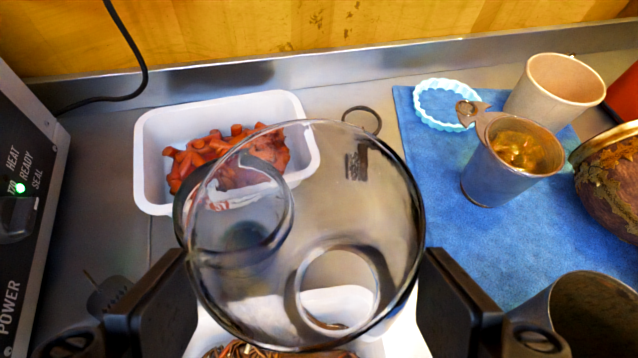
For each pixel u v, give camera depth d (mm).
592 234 379
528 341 74
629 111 462
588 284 259
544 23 554
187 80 425
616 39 565
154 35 424
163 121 384
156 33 423
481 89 504
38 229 269
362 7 463
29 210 235
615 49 587
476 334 80
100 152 402
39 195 277
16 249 242
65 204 362
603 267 358
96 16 381
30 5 335
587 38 545
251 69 435
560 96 468
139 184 323
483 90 503
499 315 78
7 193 243
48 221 329
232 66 424
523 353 68
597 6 520
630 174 317
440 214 381
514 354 68
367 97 485
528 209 392
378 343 269
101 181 381
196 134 412
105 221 355
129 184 381
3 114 252
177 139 409
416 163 419
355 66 474
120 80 402
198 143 378
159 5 395
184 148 412
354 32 494
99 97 406
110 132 420
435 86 493
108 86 405
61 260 329
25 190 262
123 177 385
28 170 269
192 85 433
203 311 264
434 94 491
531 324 77
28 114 327
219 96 459
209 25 410
